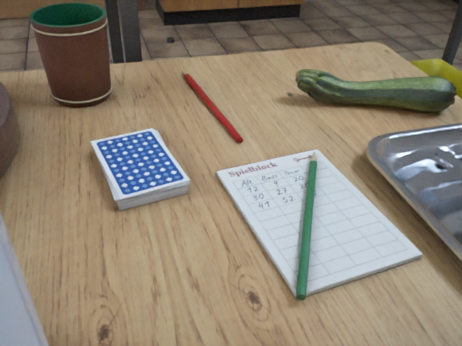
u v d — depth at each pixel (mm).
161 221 366
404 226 373
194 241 350
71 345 278
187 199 388
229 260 336
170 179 387
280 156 444
